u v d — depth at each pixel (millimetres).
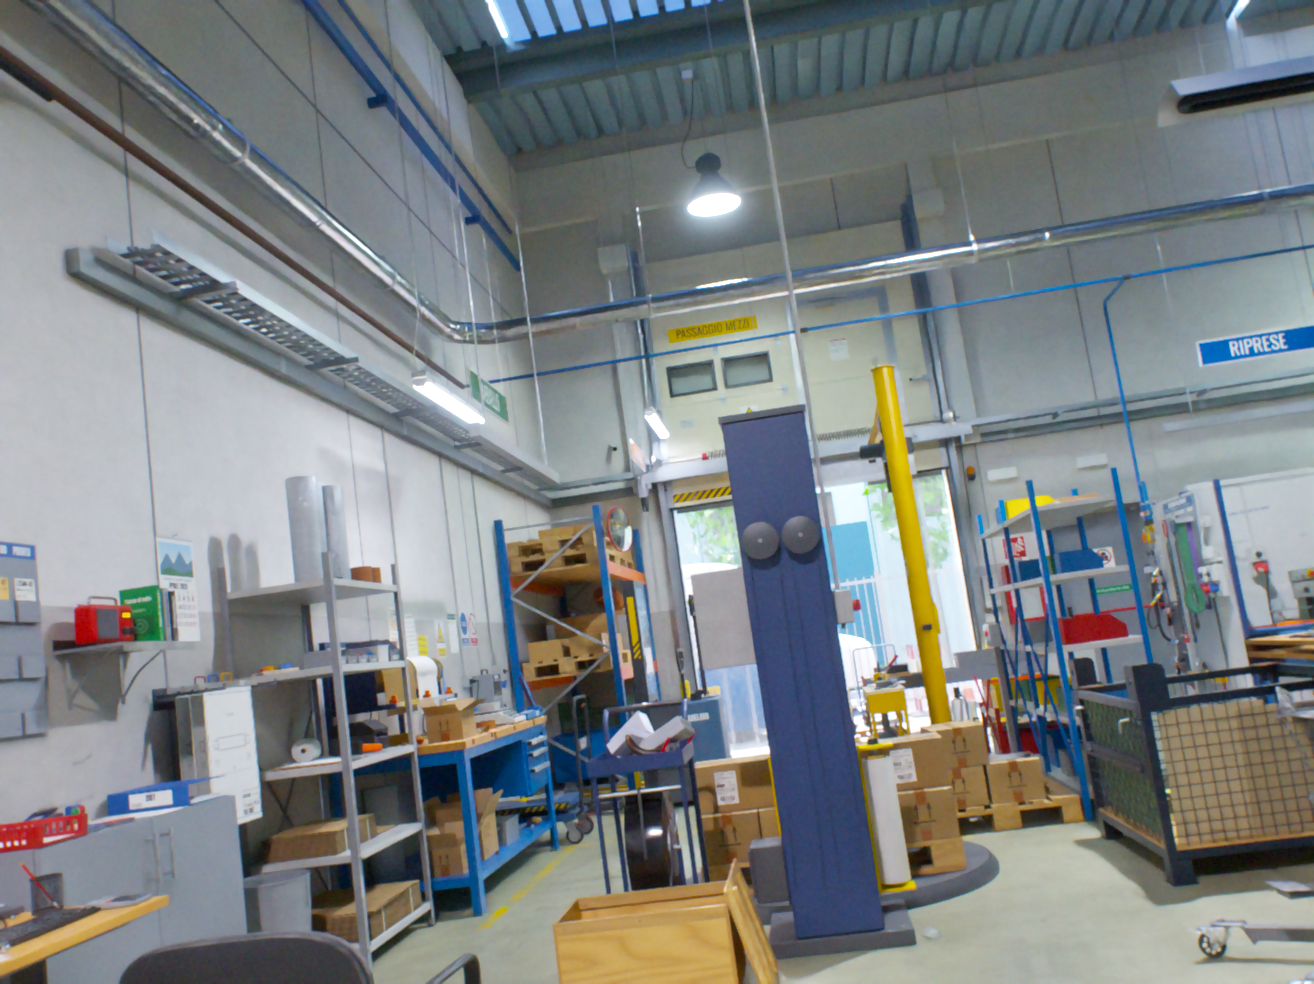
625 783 10320
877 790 4906
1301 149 12834
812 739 4658
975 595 12567
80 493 4536
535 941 5422
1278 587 9026
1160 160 13014
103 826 3829
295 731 6081
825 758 4643
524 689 7987
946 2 11169
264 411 6294
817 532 4685
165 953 2068
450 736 6434
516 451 7223
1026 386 12912
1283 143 12866
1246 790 4852
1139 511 12746
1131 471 12666
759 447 4820
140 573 4867
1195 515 8868
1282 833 4849
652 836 4517
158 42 5732
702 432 13159
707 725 9417
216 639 5411
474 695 9242
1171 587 9754
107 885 3721
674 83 12910
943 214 13251
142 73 5052
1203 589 8649
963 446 12923
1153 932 4235
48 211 4608
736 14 11343
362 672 6293
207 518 5499
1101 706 5657
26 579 4128
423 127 10472
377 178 8901
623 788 10530
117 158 5185
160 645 4429
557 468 13474
